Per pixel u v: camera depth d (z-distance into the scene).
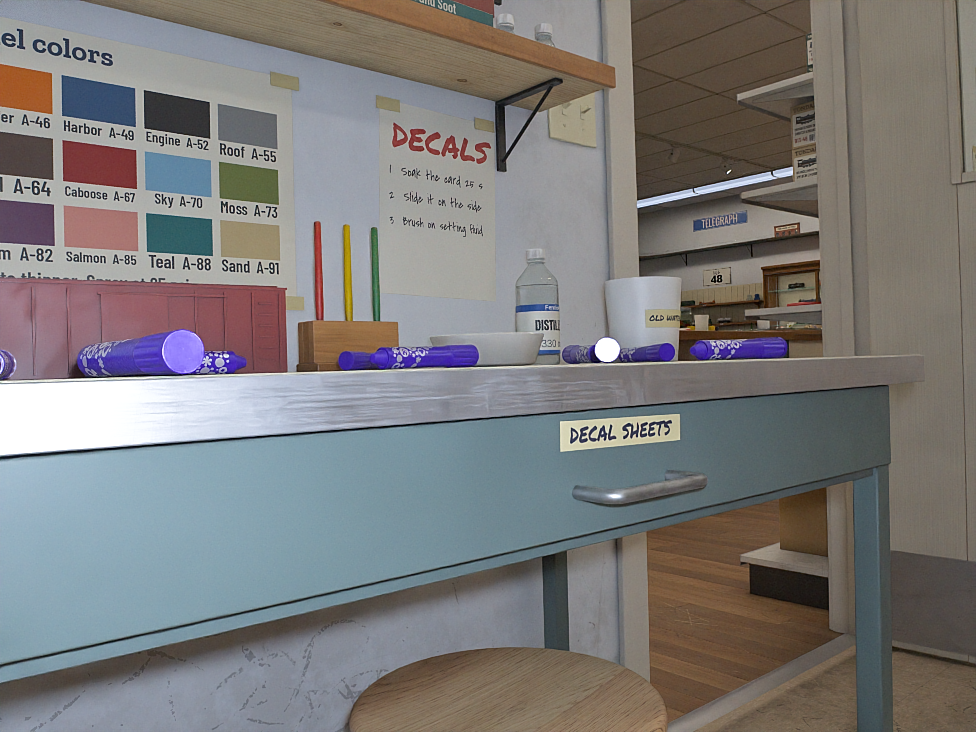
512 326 1.301
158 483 0.368
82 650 0.366
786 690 1.830
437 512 0.470
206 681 0.969
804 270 10.741
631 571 1.452
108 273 0.904
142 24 0.934
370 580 0.440
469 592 1.234
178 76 0.958
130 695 0.911
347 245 0.989
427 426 0.467
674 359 1.065
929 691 1.790
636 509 0.586
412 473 0.459
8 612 0.327
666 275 12.886
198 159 0.973
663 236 12.913
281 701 1.031
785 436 0.721
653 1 5.421
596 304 1.431
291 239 1.050
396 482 0.452
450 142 1.224
